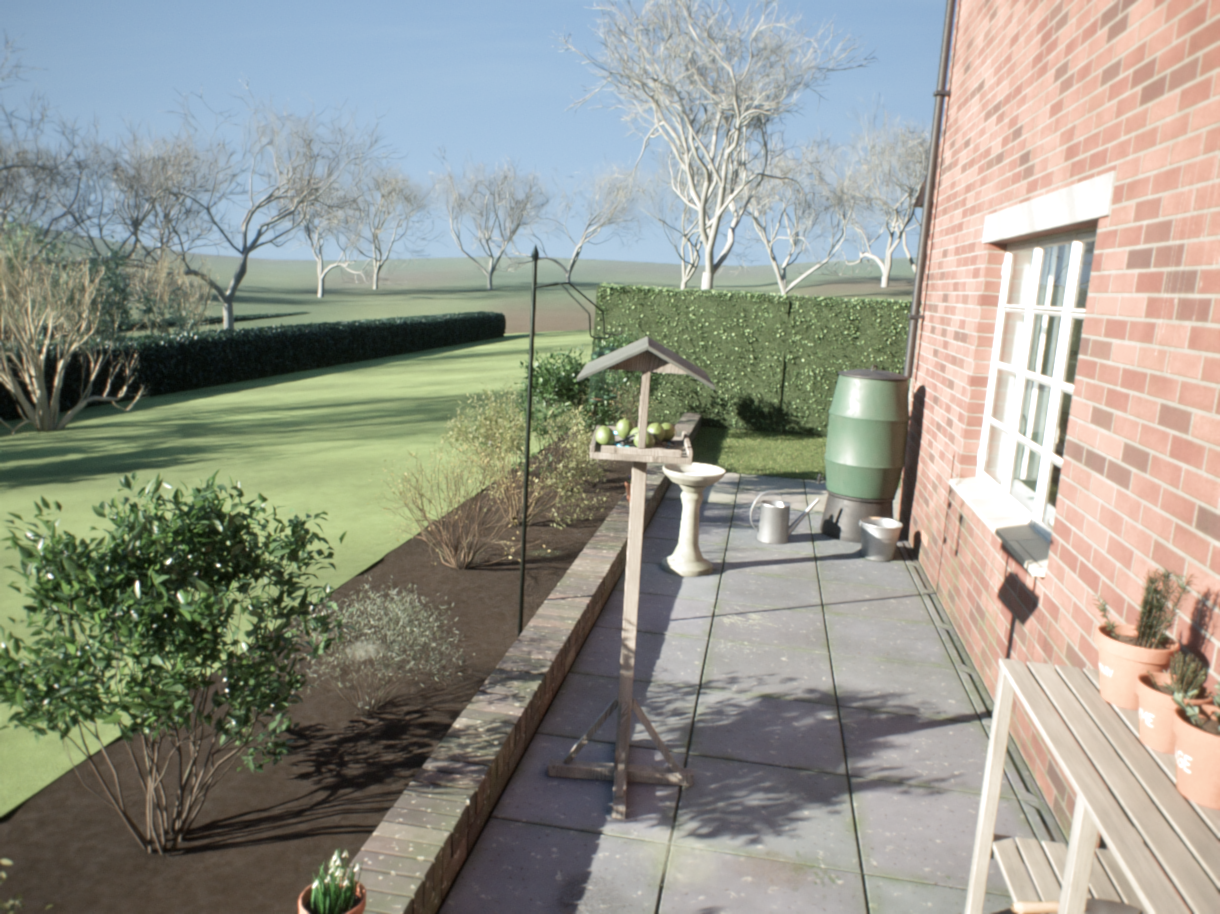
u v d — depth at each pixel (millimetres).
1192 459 2465
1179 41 2786
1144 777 1939
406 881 2448
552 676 3915
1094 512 3145
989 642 4346
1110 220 3237
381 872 2488
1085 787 1885
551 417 7318
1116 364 3063
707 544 6461
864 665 4503
